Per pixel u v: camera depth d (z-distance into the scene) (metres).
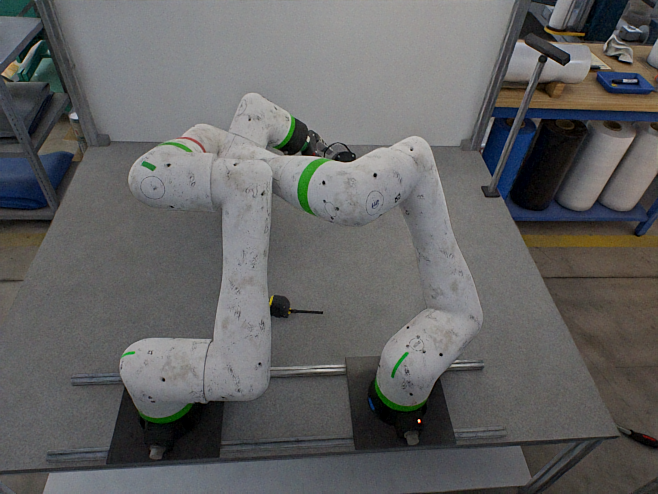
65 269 1.468
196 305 1.410
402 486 1.600
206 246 1.578
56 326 1.326
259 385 1.002
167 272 1.489
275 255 1.572
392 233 1.686
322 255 1.587
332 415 1.205
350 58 1.777
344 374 1.285
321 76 1.819
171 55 1.714
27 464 1.074
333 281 1.512
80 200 1.688
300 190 0.978
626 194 2.733
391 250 1.627
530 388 1.298
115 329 1.333
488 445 1.197
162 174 0.953
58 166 2.734
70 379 1.221
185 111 1.878
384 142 2.061
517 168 2.567
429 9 1.672
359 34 1.715
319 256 1.583
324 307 1.438
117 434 1.108
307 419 1.193
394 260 1.595
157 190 0.959
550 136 2.452
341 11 1.653
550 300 1.522
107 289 1.427
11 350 1.266
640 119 2.310
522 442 1.202
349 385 1.237
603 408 1.272
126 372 0.964
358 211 0.900
